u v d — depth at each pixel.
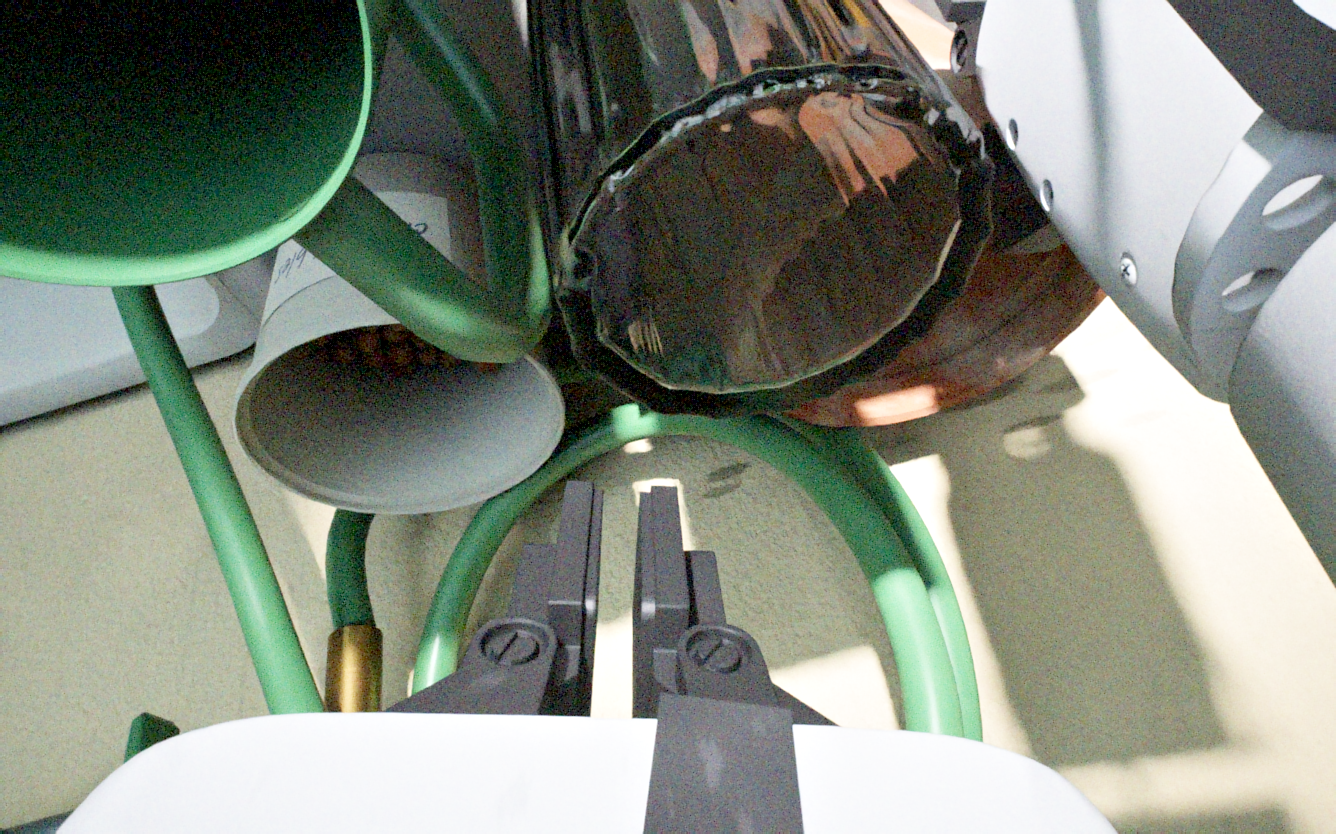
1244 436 0.090
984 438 0.370
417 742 0.078
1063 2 0.131
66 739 0.386
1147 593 0.318
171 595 0.419
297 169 0.170
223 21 0.232
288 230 0.155
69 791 0.370
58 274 0.154
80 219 0.166
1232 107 0.095
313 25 0.223
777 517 0.370
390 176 0.324
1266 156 0.076
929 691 0.243
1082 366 0.380
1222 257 0.085
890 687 0.320
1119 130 0.118
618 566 0.374
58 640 0.418
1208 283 0.088
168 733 0.294
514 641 0.116
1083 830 0.075
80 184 0.173
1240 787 0.278
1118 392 0.368
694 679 0.109
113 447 0.489
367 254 0.166
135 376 0.488
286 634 0.304
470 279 0.190
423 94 0.320
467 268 0.303
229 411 0.485
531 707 0.103
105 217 0.168
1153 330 0.119
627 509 0.389
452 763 0.076
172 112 0.199
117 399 0.512
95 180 0.175
